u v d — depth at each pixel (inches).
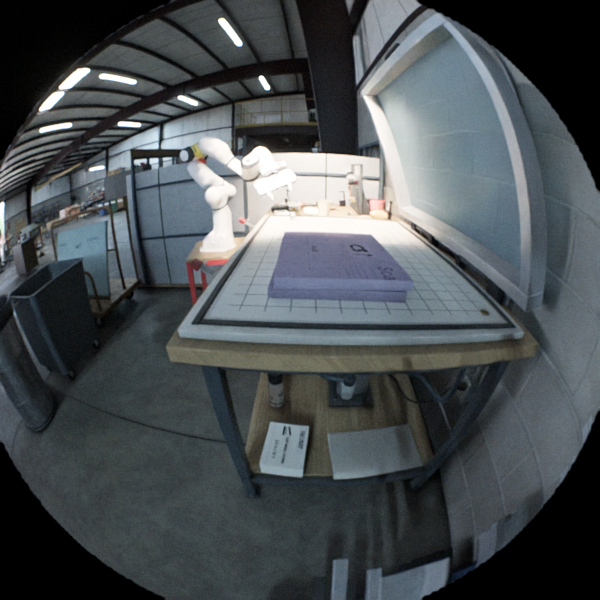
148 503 30.20
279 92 520.22
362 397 45.41
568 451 7.51
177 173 83.73
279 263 24.79
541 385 17.26
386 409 43.64
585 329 10.79
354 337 18.26
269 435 36.25
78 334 55.94
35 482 17.20
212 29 159.54
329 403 44.57
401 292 22.00
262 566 22.73
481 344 17.78
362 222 51.58
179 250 98.10
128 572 11.24
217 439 46.21
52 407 41.19
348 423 41.54
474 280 29.35
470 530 18.30
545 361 17.37
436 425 42.74
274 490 36.92
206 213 91.01
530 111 11.59
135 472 35.57
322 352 18.01
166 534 25.24
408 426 39.52
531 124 13.02
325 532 29.11
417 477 33.83
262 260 31.33
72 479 27.28
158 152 98.18
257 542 27.21
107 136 470.53
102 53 90.38
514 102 8.51
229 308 21.60
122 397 52.44
